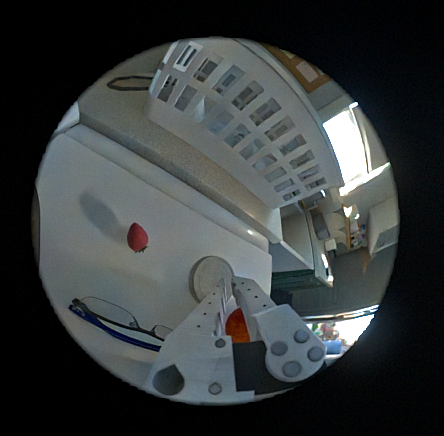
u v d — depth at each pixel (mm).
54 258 58
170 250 149
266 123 196
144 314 102
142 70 275
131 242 106
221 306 76
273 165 276
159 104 190
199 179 261
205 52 90
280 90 130
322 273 788
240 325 120
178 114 211
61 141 75
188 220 182
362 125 298
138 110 215
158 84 147
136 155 181
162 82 144
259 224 351
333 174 228
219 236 207
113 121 164
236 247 222
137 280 113
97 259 93
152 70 326
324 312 1393
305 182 284
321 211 1015
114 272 100
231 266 199
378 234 600
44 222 56
